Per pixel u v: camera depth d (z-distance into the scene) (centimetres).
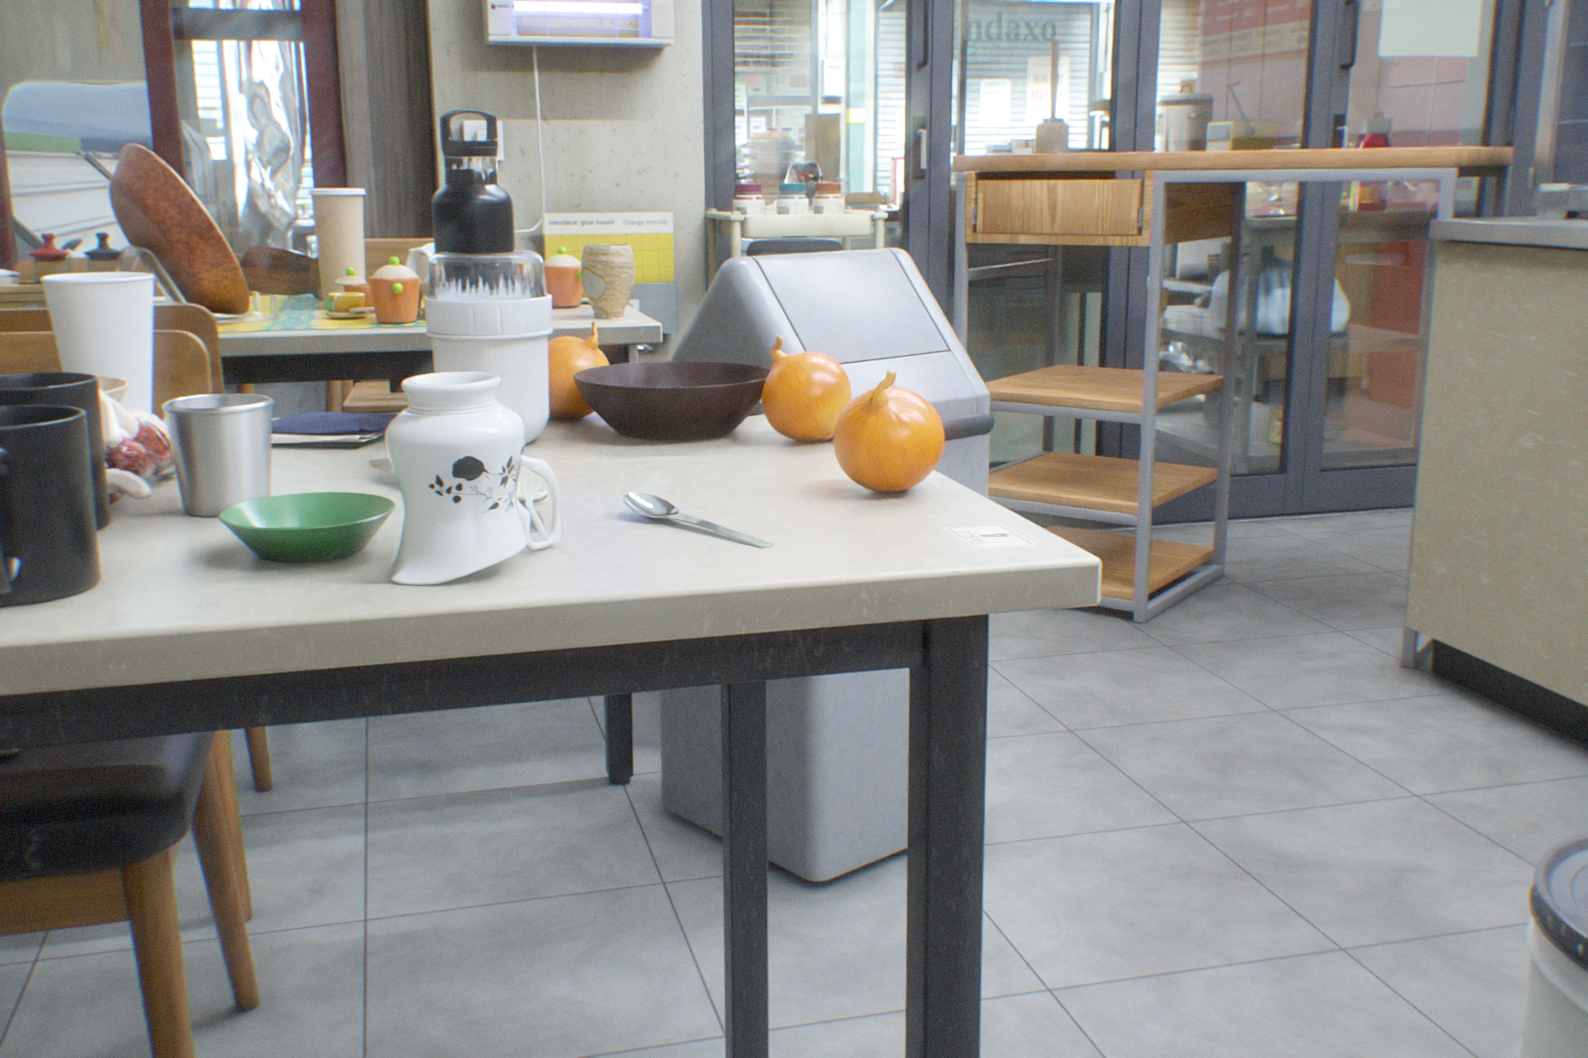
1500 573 274.8
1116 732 272.9
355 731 276.4
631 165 354.6
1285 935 201.6
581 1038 179.0
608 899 212.4
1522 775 253.2
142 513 106.9
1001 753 263.4
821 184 356.0
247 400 109.7
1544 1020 123.2
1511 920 205.3
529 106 346.6
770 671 94.4
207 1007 186.6
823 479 116.9
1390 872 219.2
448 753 265.6
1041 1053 175.3
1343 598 355.3
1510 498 271.3
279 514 99.0
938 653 96.0
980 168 340.6
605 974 192.9
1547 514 262.9
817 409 129.0
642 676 92.5
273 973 194.2
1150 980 190.7
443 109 342.4
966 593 91.2
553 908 210.0
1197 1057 174.4
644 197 356.8
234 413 103.9
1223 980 190.6
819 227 342.2
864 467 109.0
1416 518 296.2
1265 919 205.8
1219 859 223.4
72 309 132.2
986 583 91.3
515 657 90.3
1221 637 326.9
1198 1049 176.0
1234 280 360.5
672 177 357.4
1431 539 292.3
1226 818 237.2
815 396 128.7
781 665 94.5
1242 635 328.2
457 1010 185.2
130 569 92.1
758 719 156.9
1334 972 192.4
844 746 212.0
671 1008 185.1
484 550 88.4
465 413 87.4
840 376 130.2
